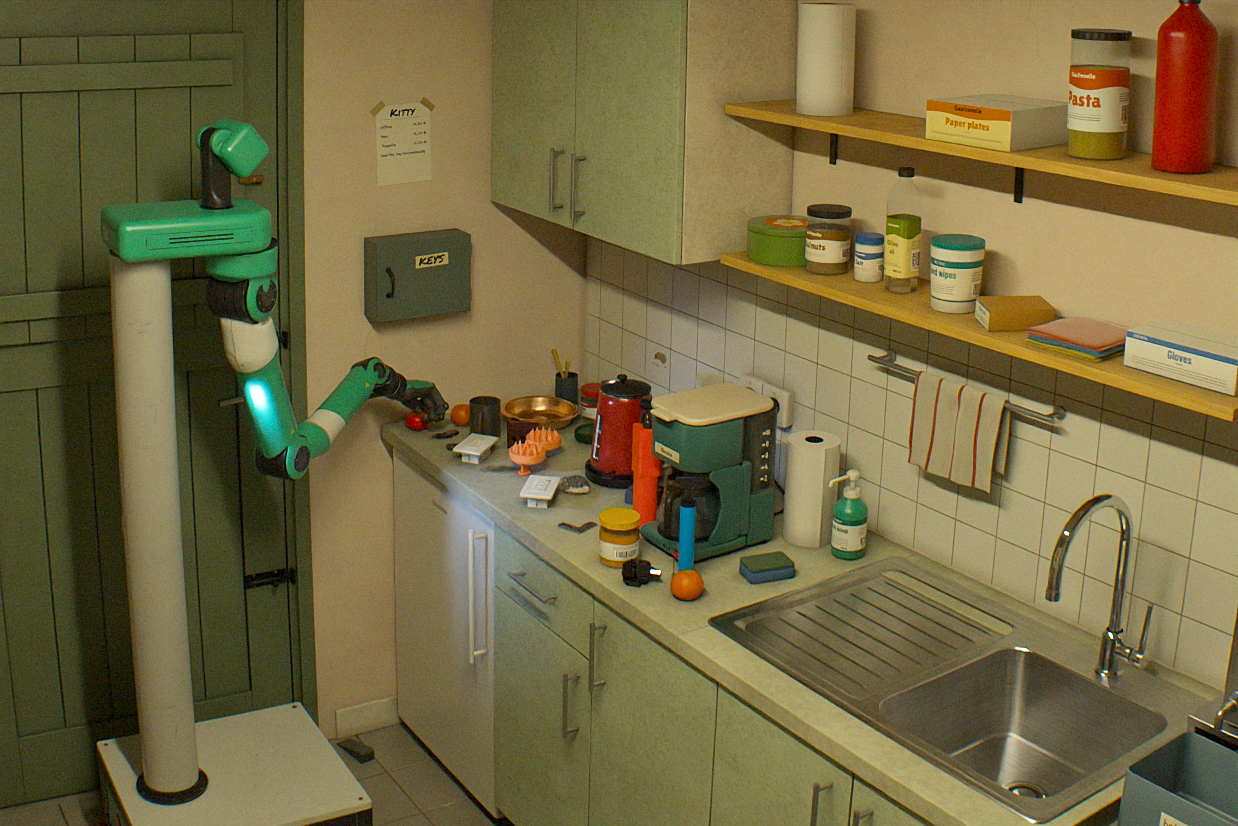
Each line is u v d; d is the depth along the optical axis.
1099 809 1.760
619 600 2.506
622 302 3.591
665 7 2.888
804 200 2.999
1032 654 2.239
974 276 2.422
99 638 3.074
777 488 3.037
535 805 2.813
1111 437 2.283
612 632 2.545
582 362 3.765
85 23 3.010
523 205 3.401
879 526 2.775
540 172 3.329
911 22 2.722
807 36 2.725
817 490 2.710
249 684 3.287
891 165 2.772
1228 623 2.056
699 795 2.304
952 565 2.596
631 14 2.994
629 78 3.004
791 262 2.790
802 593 2.505
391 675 3.489
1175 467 2.166
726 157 2.927
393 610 3.485
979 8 2.569
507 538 2.893
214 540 3.228
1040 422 2.421
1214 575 2.086
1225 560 2.070
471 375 3.579
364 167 3.390
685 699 2.343
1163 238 2.214
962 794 1.825
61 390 3.017
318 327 3.342
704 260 2.910
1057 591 2.030
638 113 2.976
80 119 2.994
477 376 3.589
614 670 2.540
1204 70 2.013
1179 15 2.041
